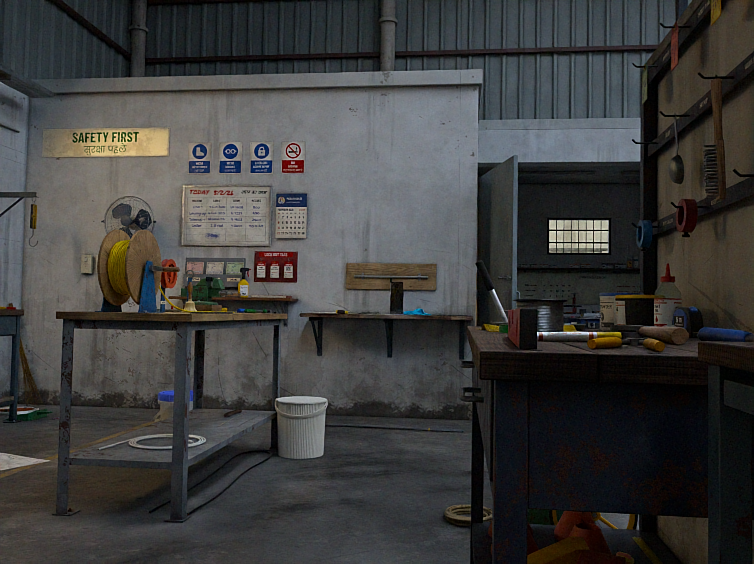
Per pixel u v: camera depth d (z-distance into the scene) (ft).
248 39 28.306
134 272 9.778
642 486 2.685
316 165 19.537
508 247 17.531
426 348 18.960
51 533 8.816
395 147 19.292
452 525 9.450
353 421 18.190
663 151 7.134
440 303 18.966
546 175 33.615
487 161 26.167
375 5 27.740
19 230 20.297
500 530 2.725
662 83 7.203
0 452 13.587
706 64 5.906
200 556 8.096
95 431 16.053
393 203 19.234
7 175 19.728
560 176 34.758
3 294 19.624
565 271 36.399
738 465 2.243
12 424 16.789
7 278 19.788
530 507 2.731
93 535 8.768
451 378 18.847
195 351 14.559
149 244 10.237
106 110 20.353
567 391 2.733
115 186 20.222
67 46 24.173
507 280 17.547
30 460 12.927
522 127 26.065
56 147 20.476
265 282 19.572
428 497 10.857
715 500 2.275
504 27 27.089
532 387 2.750
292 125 19.668
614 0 26.723
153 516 9.611
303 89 19.674
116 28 27.565
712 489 2.303
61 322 20.246
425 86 19.265
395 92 19.356
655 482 2.680
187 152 20.005
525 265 36.084
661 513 2.673
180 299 18.992
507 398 2.743
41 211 20.464
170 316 9.424
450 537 8.944
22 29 21.697
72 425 16.802
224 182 19.836
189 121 20.036
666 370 2.630
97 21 25.955
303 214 19.455
